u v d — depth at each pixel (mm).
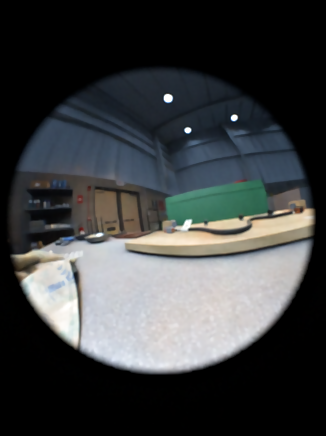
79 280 64
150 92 1738
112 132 2333
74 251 198
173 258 139
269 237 53
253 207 293
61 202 1240
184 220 548
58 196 1153
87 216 1886
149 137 5027
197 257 122
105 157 2441
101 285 67
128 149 3500
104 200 2556
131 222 3444
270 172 2681
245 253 78
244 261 64
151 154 4892
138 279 87
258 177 3554
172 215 592
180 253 131
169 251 142
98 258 156
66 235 1317
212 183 6248
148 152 4627
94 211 2113
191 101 2359
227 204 390
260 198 258
